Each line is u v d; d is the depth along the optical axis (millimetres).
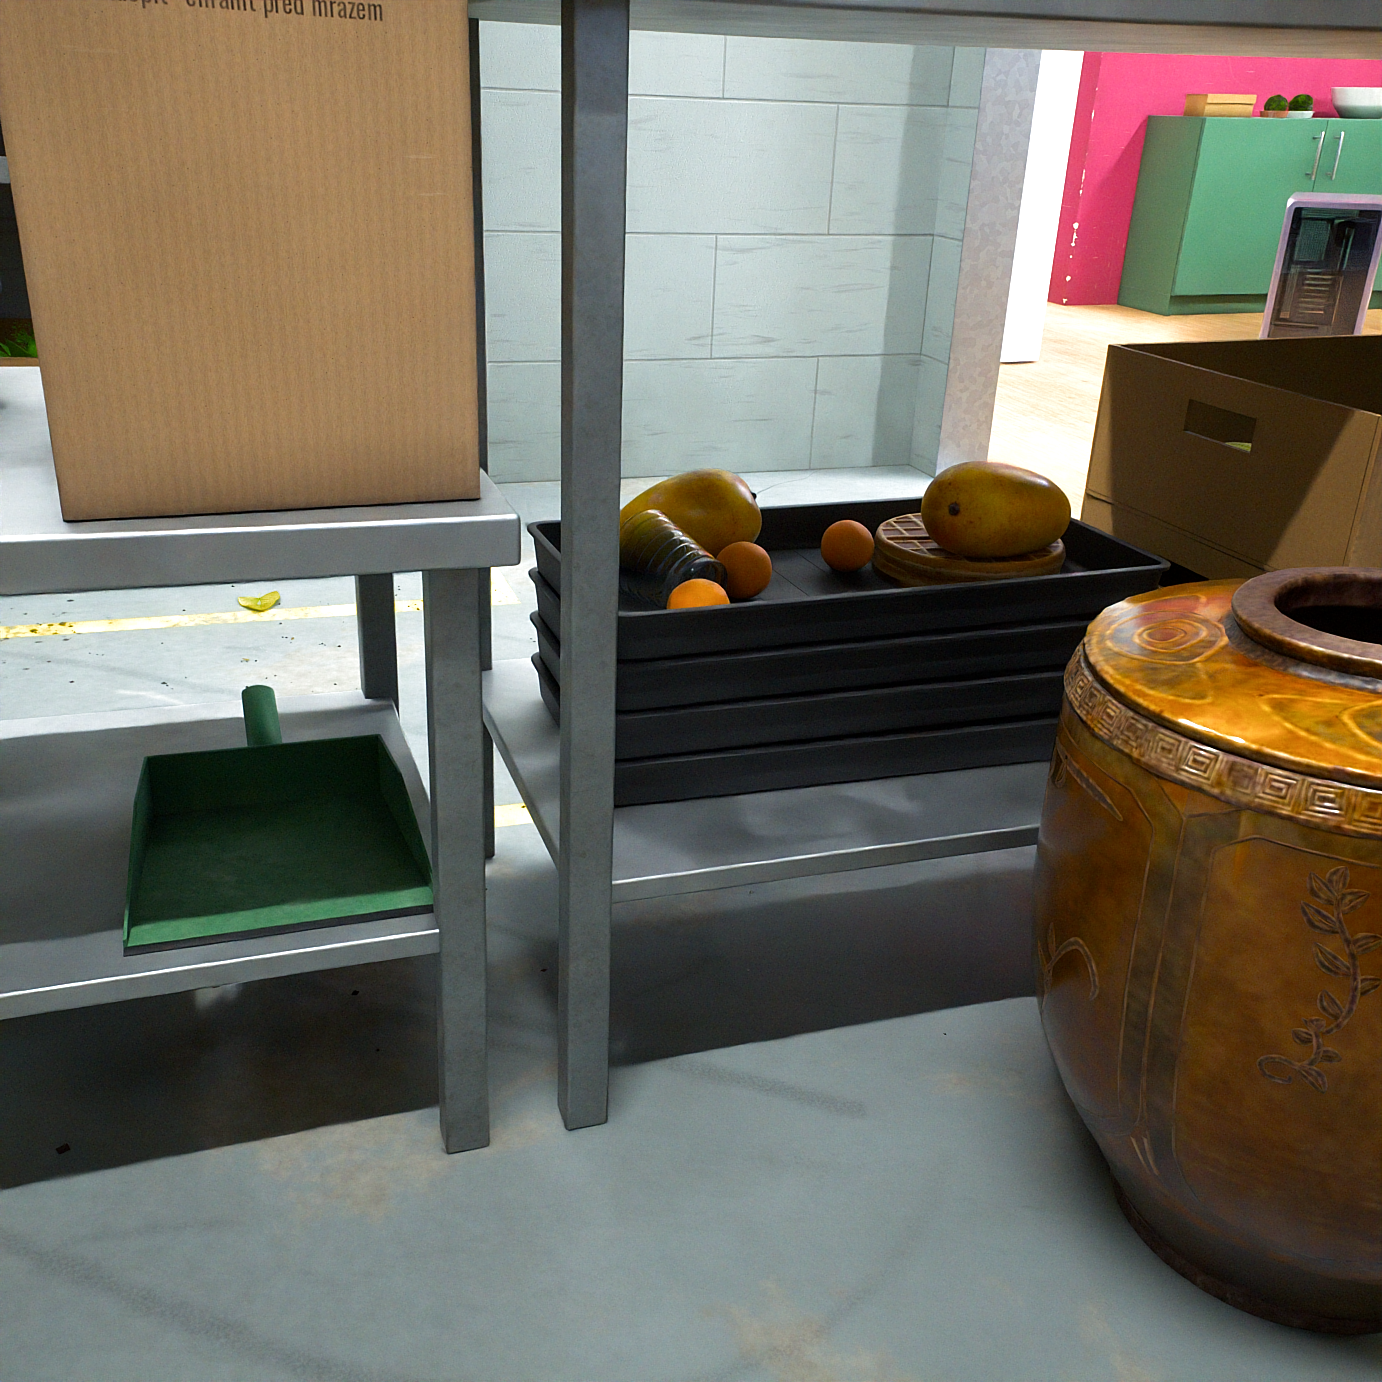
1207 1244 981
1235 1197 912
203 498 871
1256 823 817
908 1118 1178
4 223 2539
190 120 794
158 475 857
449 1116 1101
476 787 1000
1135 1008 907
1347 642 868
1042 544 1276
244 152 809
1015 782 1265
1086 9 905
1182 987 874
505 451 2975
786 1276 1017
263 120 807
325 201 834
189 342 835
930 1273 1026
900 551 1302
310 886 1090
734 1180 1102
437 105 838
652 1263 1023
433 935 1043
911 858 1161
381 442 898
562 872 1075
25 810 1188
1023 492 1242
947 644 1221
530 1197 1077
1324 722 824
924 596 1194
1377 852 787
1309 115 5783
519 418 2958
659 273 2938
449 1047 1077
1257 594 956
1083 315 5715
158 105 786
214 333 838
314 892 1082
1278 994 836
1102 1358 966
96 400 829
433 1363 939
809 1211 1076
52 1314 967
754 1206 1078
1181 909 863
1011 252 3029
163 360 834
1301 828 803
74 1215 1048
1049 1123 1181
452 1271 1009
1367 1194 864
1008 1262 1039
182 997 1293
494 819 1529
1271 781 810
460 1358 943
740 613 1137
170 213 807
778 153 2925
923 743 1252
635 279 2927
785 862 1122
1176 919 867
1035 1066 1249
